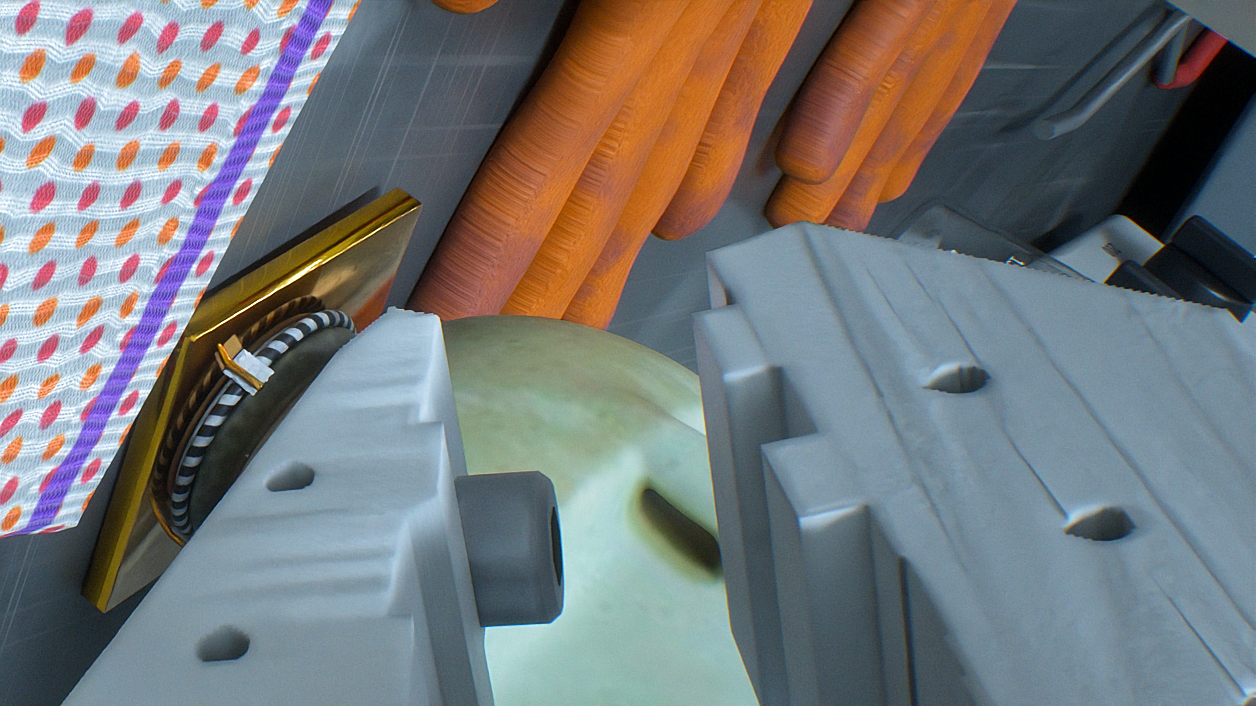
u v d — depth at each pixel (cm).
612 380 33.8
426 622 10.0
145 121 30.1
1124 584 8.5
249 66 31.5
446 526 10.0
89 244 30.7
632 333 55.3
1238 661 8.1
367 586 9.4
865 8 54.3
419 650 9.8
